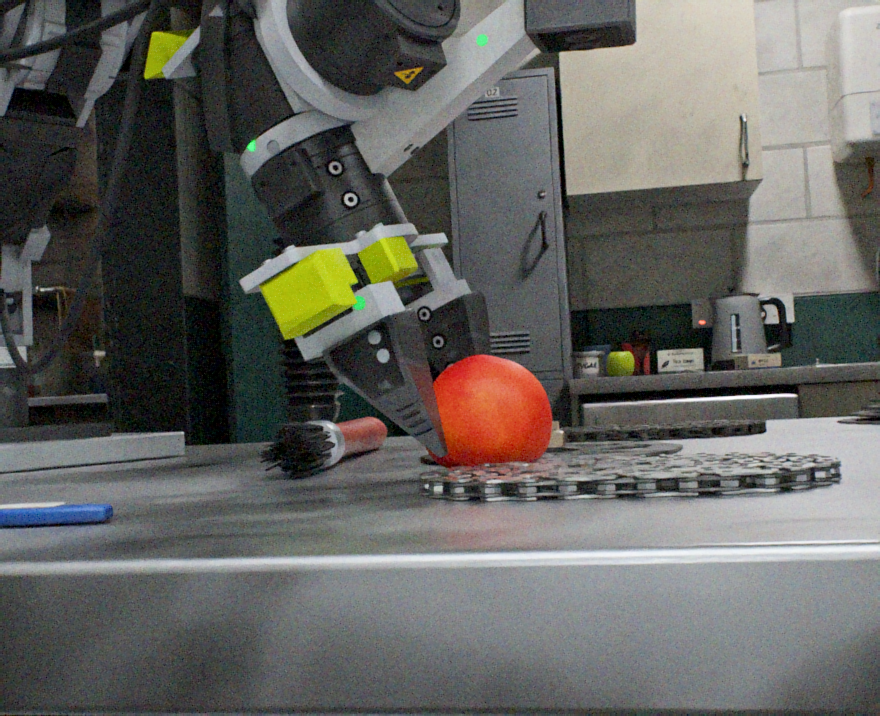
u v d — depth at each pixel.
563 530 0.272
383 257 0.429
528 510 0.320
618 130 2.948
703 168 2.903
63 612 0.264
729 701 0.234
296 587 0.253
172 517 0.352
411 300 0.494
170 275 2.200
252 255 2.311
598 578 0.240
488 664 0.244
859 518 0.266
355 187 0.445
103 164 2.232
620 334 3.236
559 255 2.974
